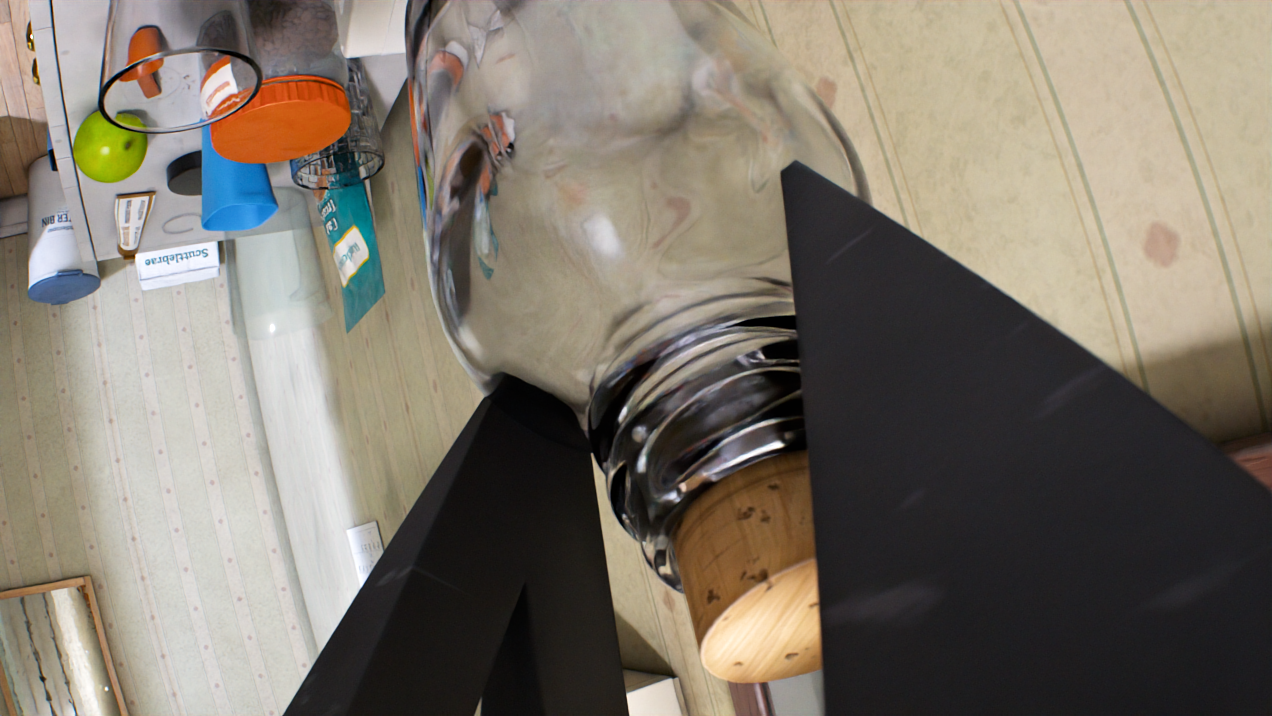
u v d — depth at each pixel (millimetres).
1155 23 249
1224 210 243
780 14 406
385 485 1248
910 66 347
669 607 596
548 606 78
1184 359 266
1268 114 221
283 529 2491
